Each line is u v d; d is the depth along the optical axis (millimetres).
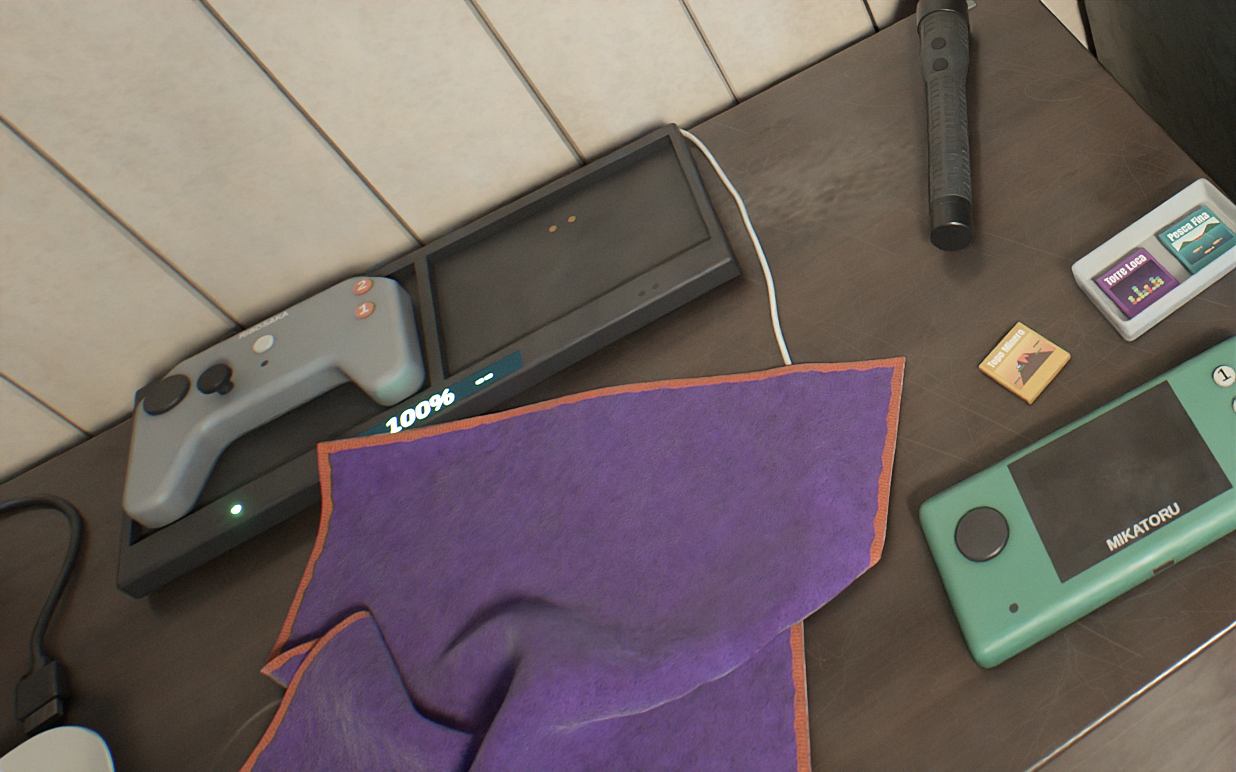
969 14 811
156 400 646
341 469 613
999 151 713
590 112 792
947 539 524
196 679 566
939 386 603
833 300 656
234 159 692
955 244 659
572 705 491
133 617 597
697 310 670
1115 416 551
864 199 706
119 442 682
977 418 586
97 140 649
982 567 512
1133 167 683
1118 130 706
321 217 737
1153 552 503
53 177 648
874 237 683
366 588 581
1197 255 620
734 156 754
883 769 479
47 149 639
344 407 653
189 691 562
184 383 651
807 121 765
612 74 785
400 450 621
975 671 499
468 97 743
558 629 519
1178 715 546
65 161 647
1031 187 687
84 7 613
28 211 651
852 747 487
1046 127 720
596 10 756
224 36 654
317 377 651
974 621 496
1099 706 480
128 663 579
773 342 643
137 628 592
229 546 608
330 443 611
